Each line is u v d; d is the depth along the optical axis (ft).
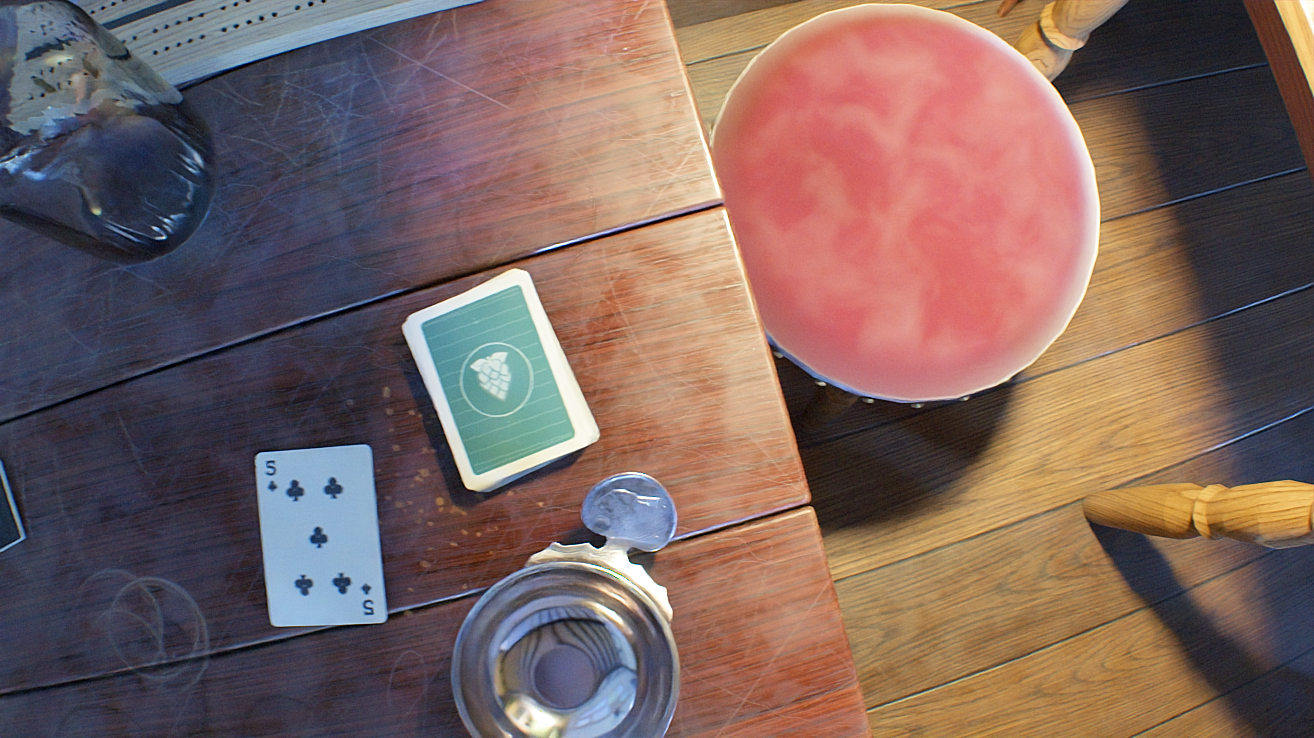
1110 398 4.044
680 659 1.598
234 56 1.666
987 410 4.039
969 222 2.579
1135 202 4.137
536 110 1.693
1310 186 4.155
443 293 1.660
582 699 1.568
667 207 1.675
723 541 1.619
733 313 1.657
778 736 1.584
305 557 1.608
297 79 1.701
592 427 1.597
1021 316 2.556
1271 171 4.161
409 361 1.648
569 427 1.588
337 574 1.606
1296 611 3.938
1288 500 2.424
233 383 1.644
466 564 1.613
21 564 1.606
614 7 1.714
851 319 2.551
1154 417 4.036
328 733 1.581
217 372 1.646
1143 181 4.148
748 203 2.593
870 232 2.575
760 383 1.645
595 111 1.693
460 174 1.681
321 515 1.616
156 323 1.654
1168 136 4.173
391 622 1.603
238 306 1.657
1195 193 4.145
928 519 3.991
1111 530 3.984
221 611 1.601
